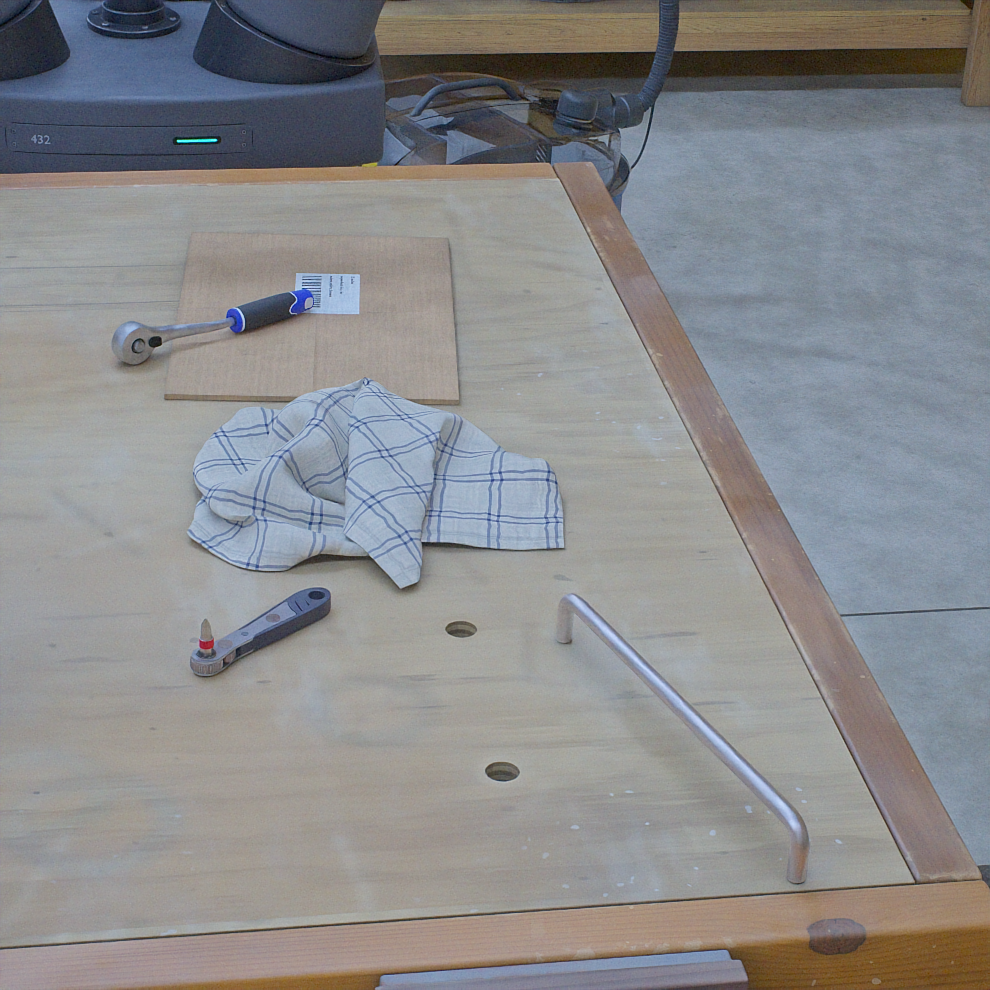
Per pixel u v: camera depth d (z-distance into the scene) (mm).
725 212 4619
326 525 1589
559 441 1720
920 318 4232
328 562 1560
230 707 1412
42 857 1282
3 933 1227
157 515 1604
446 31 4968
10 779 1341
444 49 4986
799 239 4519
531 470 1633
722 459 1705
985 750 3083
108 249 1981
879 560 3492
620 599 1536
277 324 1859
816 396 3947
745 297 4278
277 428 1641
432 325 1869
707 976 1222
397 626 1496
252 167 2230
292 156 2238
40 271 1937
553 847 1308
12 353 1806
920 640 3307
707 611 1527
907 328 4193
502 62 5321
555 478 1635
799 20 5082
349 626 1494
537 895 1272
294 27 2212
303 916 1249
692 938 1246
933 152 4948
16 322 1853
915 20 5124
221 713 1406
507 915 1255
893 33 5130
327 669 1451
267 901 1258
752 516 1636
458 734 1398
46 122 2184
